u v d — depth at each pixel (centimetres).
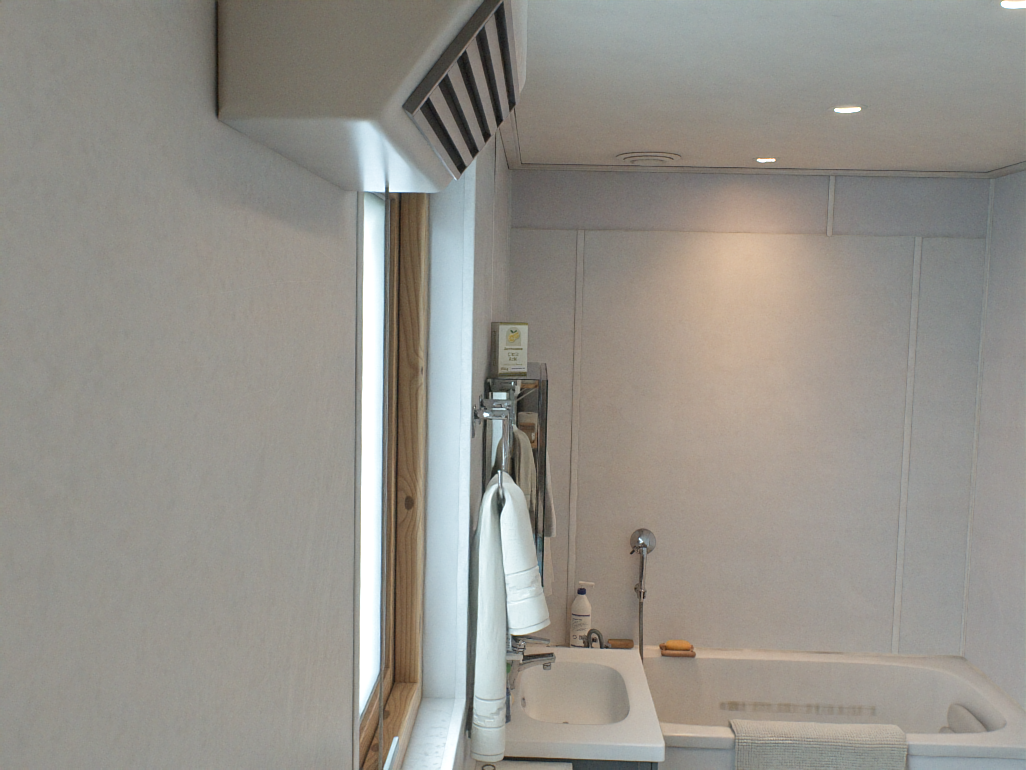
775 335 336.9
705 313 337.0
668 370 339.1
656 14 156.0
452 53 35.8
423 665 175.2
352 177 51.0
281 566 45.2
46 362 23.1
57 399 23.7
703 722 339.7
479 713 174.9
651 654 341.0
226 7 34.0
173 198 30.8
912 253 333.1
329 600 56.1
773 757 276.1
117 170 26.7
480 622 174.3
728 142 277.8
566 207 335.3
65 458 24.2
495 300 259.9
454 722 165.6
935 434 338.2
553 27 164.8
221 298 35.7
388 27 33.8
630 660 268.1
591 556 345.6
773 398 338.8
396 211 160.3
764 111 232.2
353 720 64.3
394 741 139.2
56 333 23.6
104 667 26.7
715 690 339.9
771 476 341.2
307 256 48.8
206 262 34.0
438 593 173.9
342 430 58.7
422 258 163.8
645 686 250.2
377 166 46.4
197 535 33.8
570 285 337.6
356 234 61.6
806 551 343.1
